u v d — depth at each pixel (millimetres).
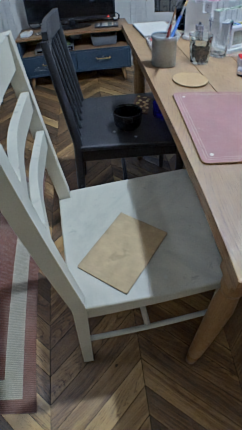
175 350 1016
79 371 982
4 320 1113
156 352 1015
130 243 781
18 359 1009
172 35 804
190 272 718
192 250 761
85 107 1288
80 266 741
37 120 697
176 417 863
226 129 603
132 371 975
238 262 396
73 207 883
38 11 2119
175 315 1107
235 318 1078
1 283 1227
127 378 959
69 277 576
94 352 1027
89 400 914
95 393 929
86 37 2472
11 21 2296
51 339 1064
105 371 980
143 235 796
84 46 2308
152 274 721
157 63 839
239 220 445
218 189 492
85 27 2207
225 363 968
